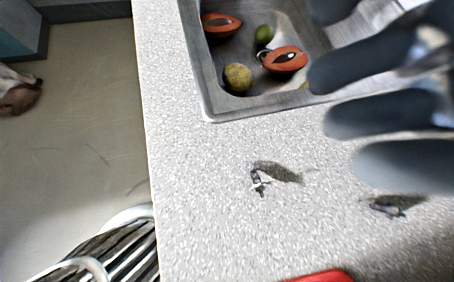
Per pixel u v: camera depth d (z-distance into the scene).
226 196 0.212
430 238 0.213
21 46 1.140
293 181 0.225
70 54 1.333
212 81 0.267
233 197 0.213
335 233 0.207
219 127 0.244
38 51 1.242
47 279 0.324
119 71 1.312
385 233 0.211
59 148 1.083
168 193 0.209
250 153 0.234
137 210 0.789
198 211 0.204
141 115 1.200
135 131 1.157
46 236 0.920
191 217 0.201
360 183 0.230
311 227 0.207
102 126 1.152
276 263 0.192
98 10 1.401
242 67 0.407
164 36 0.295
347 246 0.203
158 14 0.312
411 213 0.222
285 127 0.251
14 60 1.248
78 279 0.344
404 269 0.199
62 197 0.990
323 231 0.207
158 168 0.218
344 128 0.051
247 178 0.222
